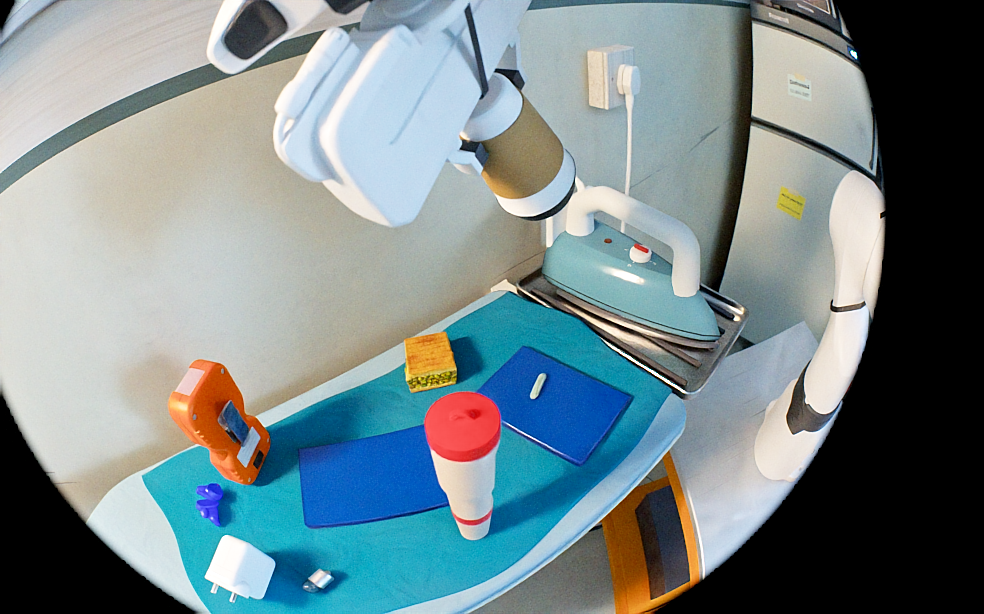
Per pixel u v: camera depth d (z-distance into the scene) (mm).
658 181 839
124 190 322
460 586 239
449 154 244
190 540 268
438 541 284
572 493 303
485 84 239
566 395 393
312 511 311
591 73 596
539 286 580
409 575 254
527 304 534
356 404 433
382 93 186
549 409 382
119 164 312
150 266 356
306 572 255
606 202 482
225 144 366
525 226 629
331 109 178
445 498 316
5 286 249
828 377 256
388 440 381
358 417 418
